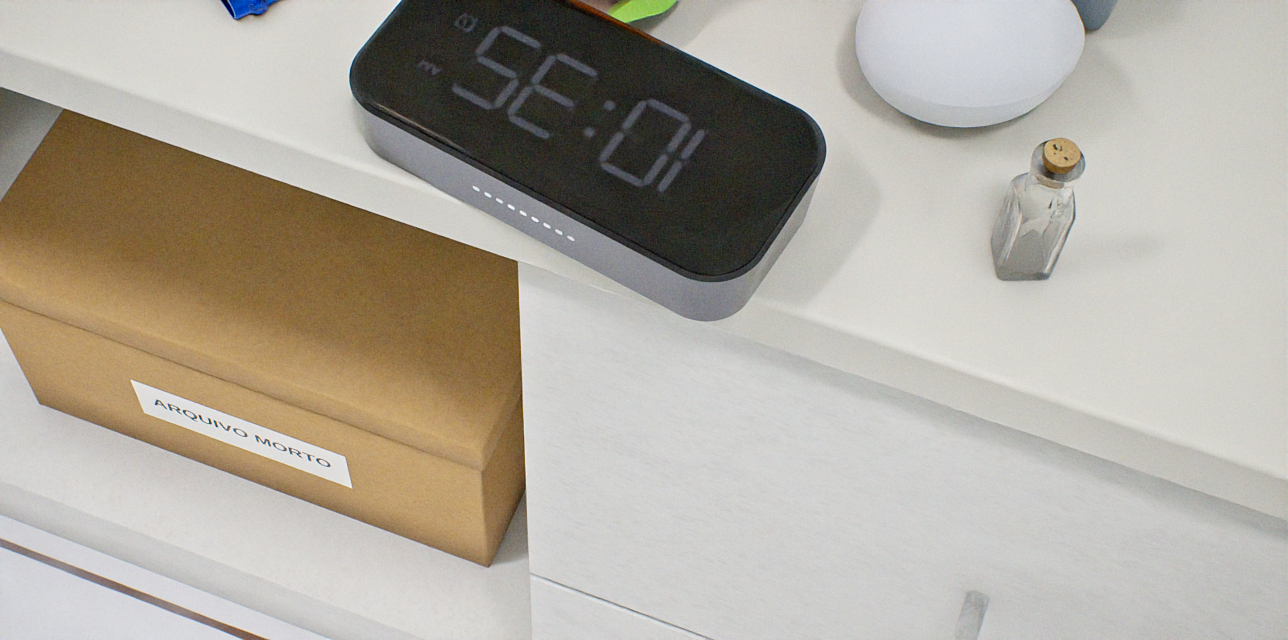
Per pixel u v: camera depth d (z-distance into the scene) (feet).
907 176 2.211
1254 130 2.263
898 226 2.174
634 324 2.346
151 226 4.076
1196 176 2.225
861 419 2.336
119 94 2.255
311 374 3.902
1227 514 2.208
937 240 2.166
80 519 4.497
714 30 2.315
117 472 4.491
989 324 2.110
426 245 4.075
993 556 2.513
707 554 2.848
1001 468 2.311
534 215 2.090
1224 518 2.218
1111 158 2.234
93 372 4.273
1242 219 2.195
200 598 4.611
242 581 4.439
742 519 2.701
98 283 3.998
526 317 2.433
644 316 2.320
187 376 4.092
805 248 2.154
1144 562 2.376
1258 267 2.161
